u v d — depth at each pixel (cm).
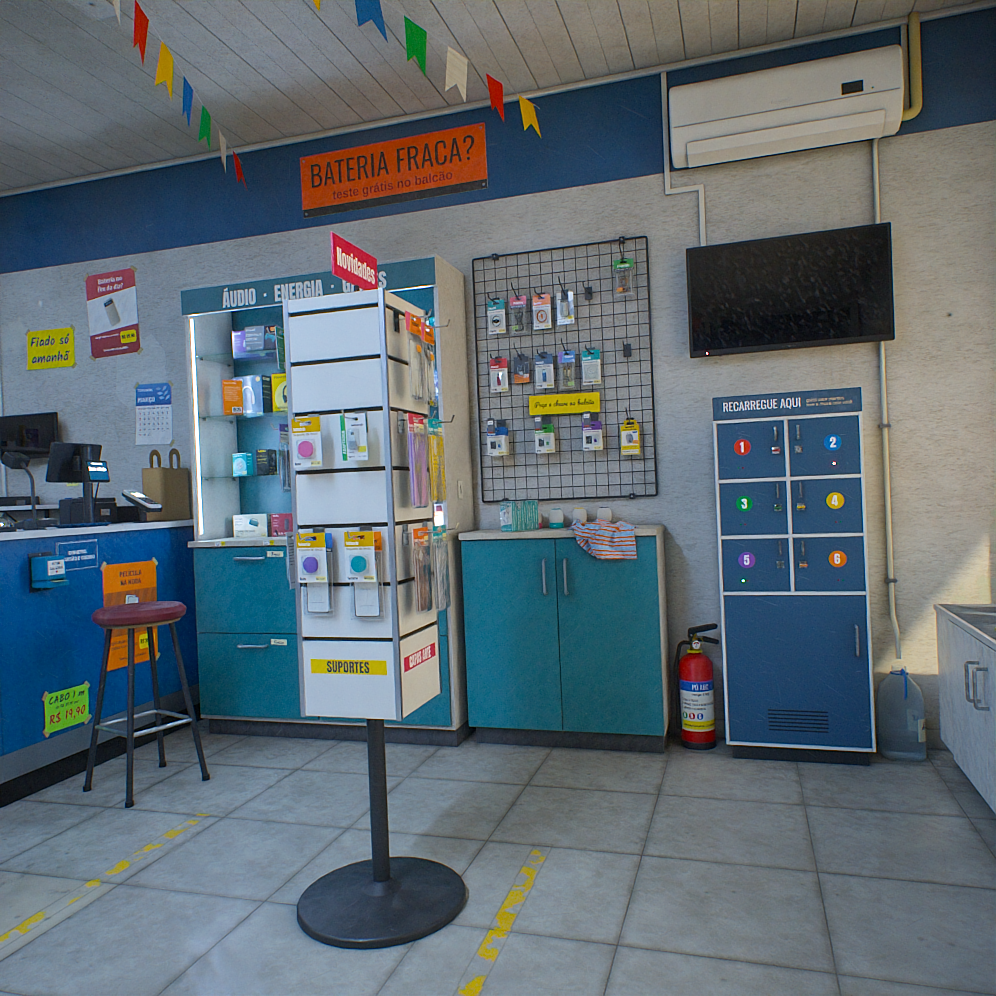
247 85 326.0
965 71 294.4
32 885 221.1
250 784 291.8
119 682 328.3
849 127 290.4
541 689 314.0
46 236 418.2
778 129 295.8
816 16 295.0
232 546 379.0
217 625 349.9
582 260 336.6
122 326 404.9
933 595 300.3
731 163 318.6
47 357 419.1
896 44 300.9
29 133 360.6
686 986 164.1
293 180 375.7
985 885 199.8
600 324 334.8
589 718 308.6
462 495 337.2
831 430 283.3
